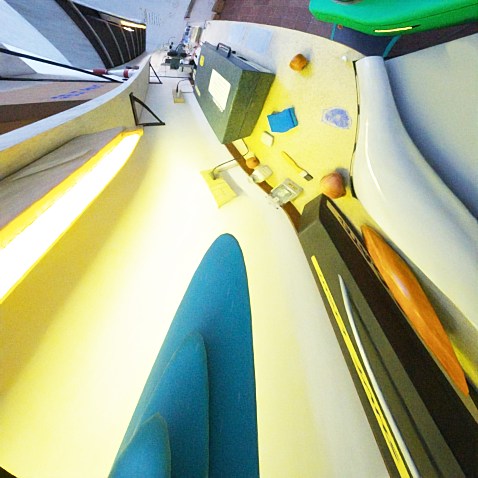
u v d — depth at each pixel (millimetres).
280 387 210
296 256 268
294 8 1359
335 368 234
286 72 416
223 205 291
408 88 148
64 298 210
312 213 240
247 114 434
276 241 268
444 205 120
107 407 186
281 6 1501
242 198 341
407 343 181
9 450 180
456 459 160
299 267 262
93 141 218
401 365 170
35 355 196
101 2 1518
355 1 192
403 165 127
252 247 250
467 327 183
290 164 377
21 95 289
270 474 194
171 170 323
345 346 207
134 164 306
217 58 440
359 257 204
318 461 206
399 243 134
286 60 416
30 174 185
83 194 176
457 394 181
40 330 202
